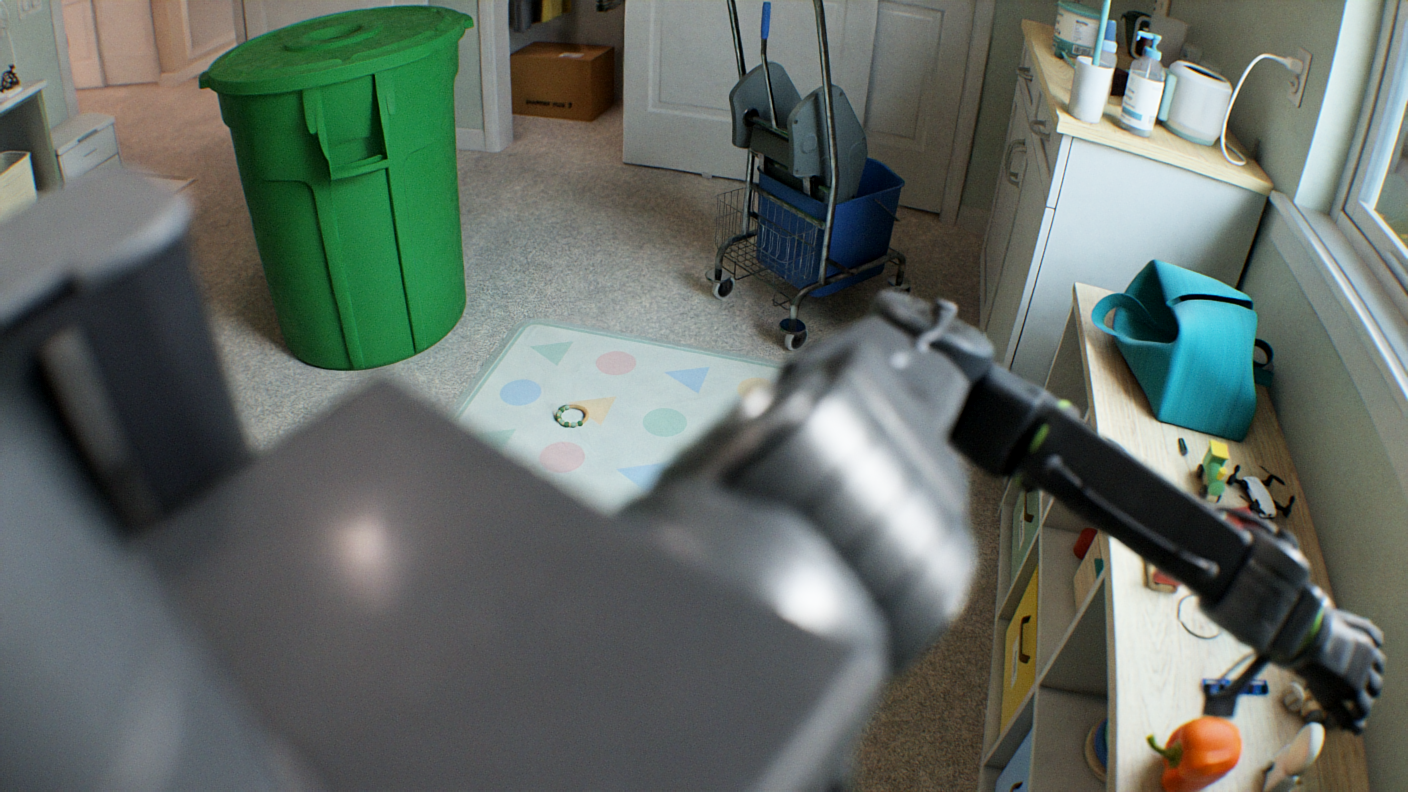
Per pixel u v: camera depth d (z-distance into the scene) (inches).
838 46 106.57
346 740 5.53
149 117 157.43
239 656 5.97
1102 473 19.45
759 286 99.77
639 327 91.72
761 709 6.09
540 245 105.49
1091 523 19.85
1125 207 55.11
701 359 87.09
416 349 84.64
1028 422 20.50
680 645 6.54
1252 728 27.63
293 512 7.32
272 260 75.37
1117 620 32.73
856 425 10.07
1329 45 39.88
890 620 9.51
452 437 8.32
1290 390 44.53
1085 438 19.82
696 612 6.81
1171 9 78.73
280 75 60.68
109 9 170.50
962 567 10.13
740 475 9.46
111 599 2.90
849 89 109.64
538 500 7.71
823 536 9.45
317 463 7.88
